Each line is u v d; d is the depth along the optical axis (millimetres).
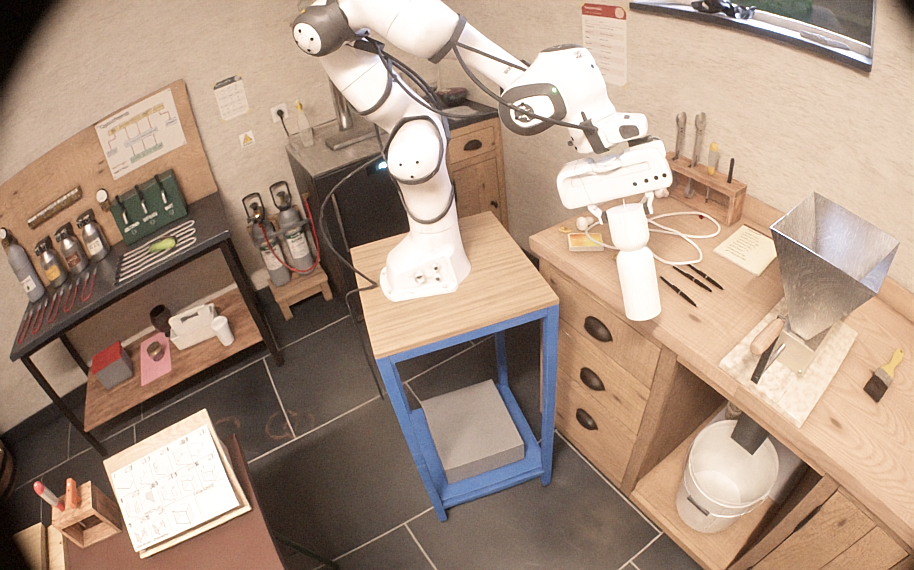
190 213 1888
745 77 1043
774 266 1063
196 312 2125
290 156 2107
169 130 1730
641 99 1421
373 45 770
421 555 1433
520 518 1516
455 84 2371
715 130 1229
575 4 1427
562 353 1414
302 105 1979
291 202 2382
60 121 1369
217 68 1770
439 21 642
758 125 1086
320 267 2546
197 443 827
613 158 739
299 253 2412
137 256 1651
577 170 751
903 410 652
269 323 2465
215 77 1788
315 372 2150
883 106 710
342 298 2432
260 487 1665
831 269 593
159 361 1971
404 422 1117
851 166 874
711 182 1203
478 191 2337
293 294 2407
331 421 1919
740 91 1082
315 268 2544
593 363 1284
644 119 676
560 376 1488
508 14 1746
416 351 991
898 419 641
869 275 667
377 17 639
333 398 2018
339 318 2440
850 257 722
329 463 1752
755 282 1023
